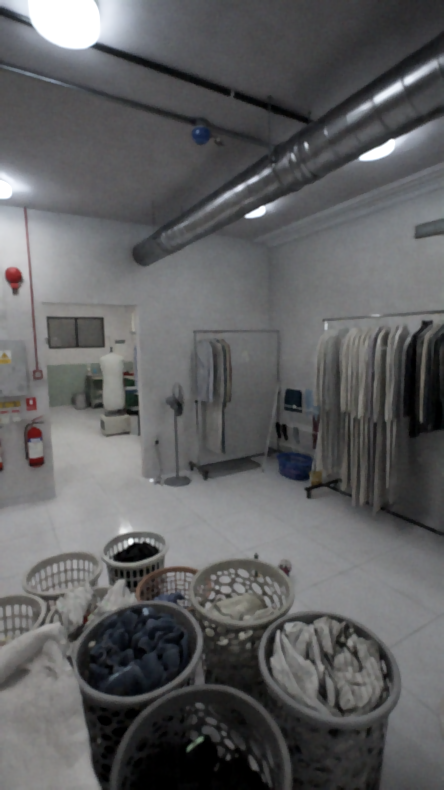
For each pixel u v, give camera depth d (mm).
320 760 1246
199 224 3074
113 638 1479
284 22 1653
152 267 4553
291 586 1795
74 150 2717
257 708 1203
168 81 2015
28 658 1097
